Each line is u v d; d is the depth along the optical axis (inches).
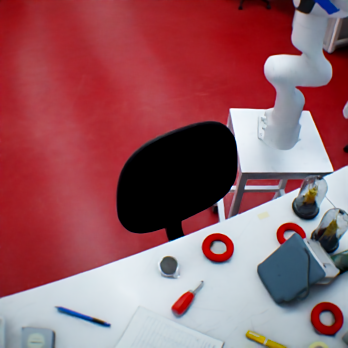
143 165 42.18
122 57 132.80
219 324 31.81
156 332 30.71
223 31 150.98
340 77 129.45
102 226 80.29
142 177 42.91
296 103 53.78
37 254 73.86
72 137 101.08
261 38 148.13
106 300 33.24
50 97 114.08
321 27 45.88
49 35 144.35
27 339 28.54
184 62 131.63
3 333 28.98
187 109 111.95
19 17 157.03
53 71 124.99
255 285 34.88
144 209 45.78
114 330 31.03
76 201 85.03
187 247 38.10
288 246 34.01
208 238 38.06
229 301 33.59
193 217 83.12
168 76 124.67
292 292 32.05
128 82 121.31
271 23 159.45
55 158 94.93
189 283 34.98
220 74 126.81
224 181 51.14
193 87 120.49
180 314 31.96
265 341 29.93
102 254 75.03
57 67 126.90
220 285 34.87
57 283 34.19
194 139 44.14
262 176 56.06
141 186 43.52
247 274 35.81
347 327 31.11
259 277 35.55
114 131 103.56
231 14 164.09
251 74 127.69
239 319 32.18
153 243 77.67
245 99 116.79
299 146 59.83
